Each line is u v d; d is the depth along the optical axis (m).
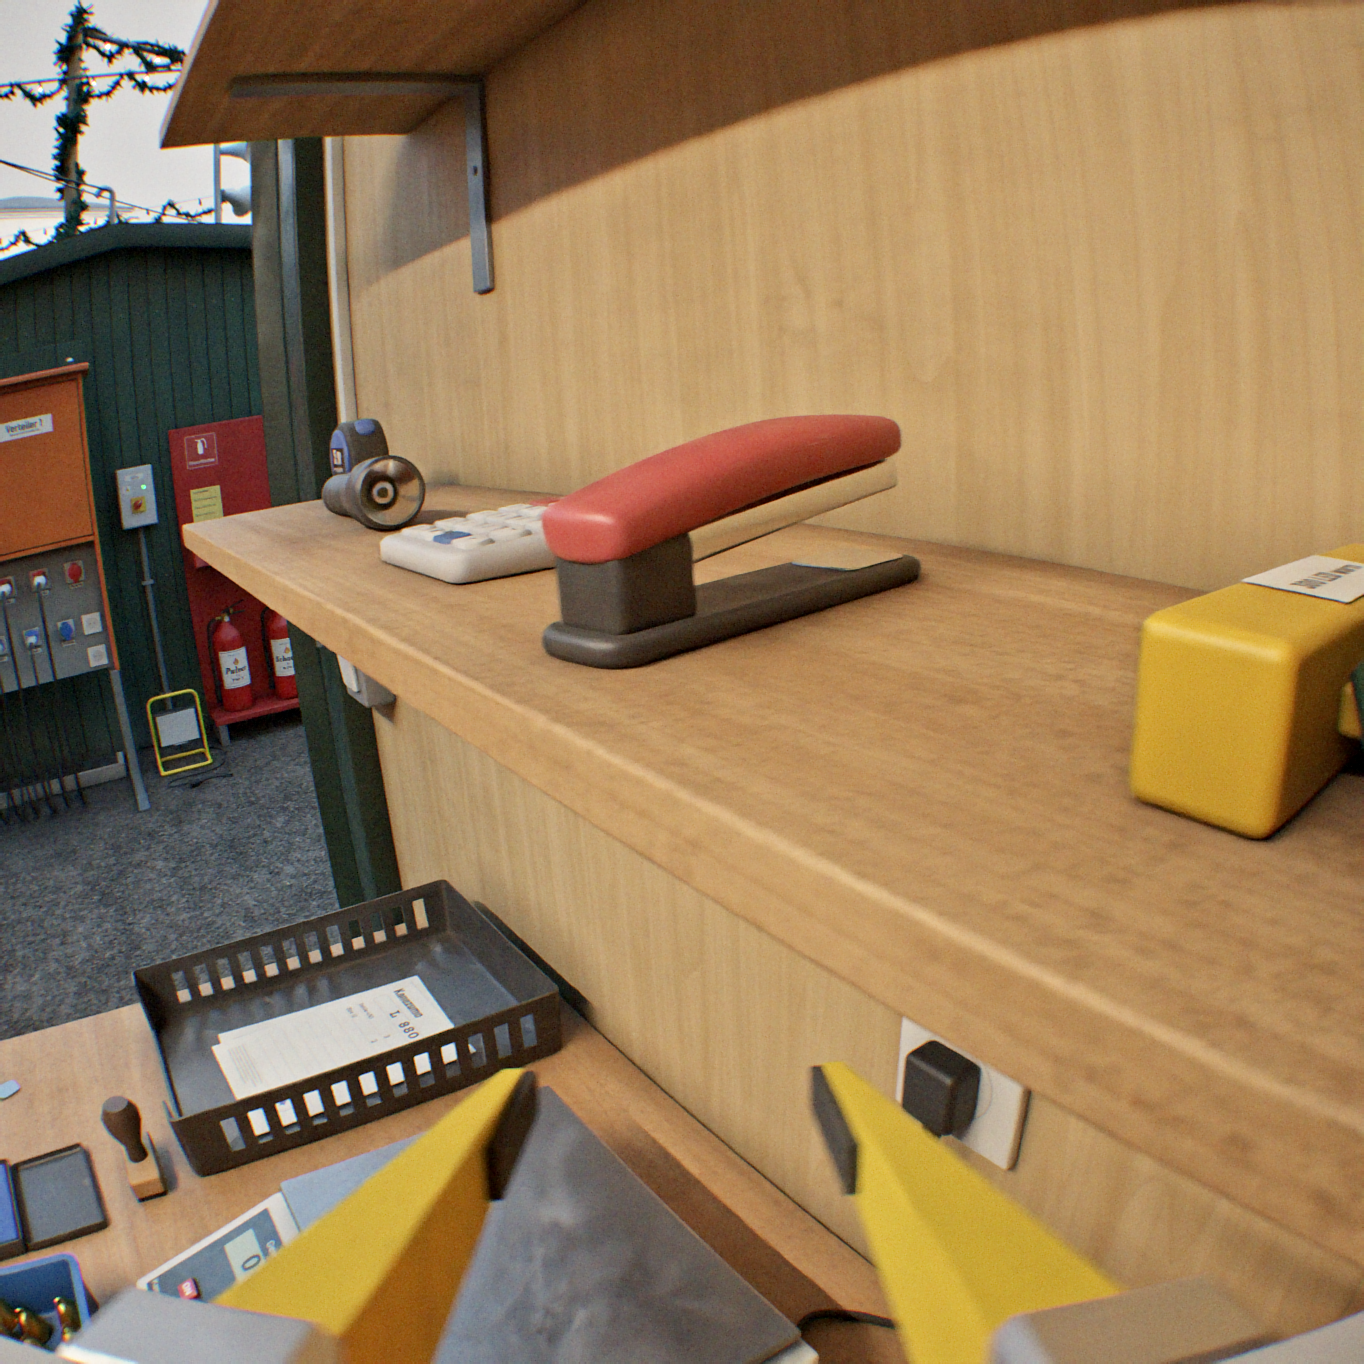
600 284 0.600
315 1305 0.058
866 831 0.161
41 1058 0.791
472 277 0.751
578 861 0.815
